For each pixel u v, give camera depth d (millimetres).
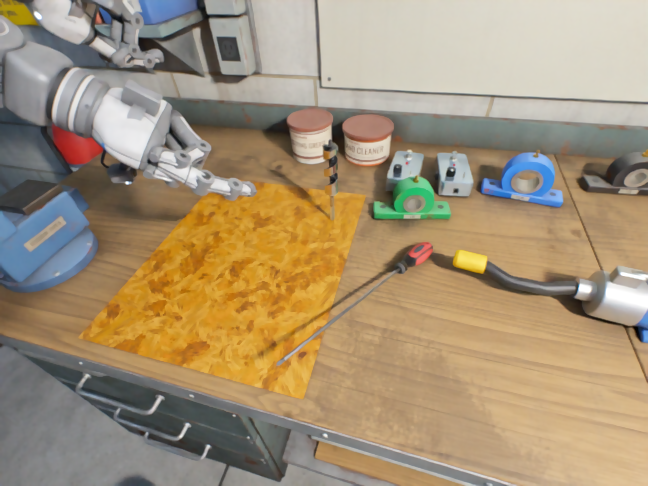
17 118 1188
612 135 701
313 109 786
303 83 825
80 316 501
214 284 531
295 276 534
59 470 1126
